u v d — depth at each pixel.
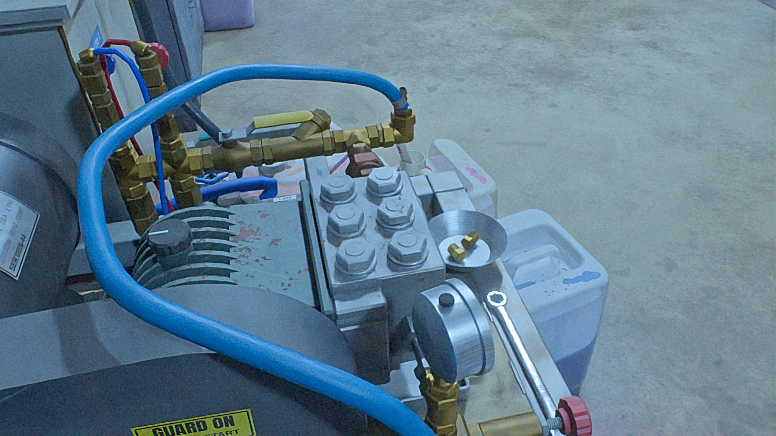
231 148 0.699
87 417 0.381
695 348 1.506
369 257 0.476
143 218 0.728
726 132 2.231
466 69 2.670
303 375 0.337
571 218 1.892
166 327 0.343
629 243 1.799
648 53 2.735
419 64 2.721
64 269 0.589
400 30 3.006
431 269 0.484
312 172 1.159
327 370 0.341
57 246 0.576
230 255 0.507
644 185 2.007
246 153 0.705
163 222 0.498
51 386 0.357
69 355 0.366
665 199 1.949
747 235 1.810
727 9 3.081
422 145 2.227
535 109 2.396
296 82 2.627
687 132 2.239
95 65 0.612
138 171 0.689
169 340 0.370
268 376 0.391
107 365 0.358
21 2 0.662
